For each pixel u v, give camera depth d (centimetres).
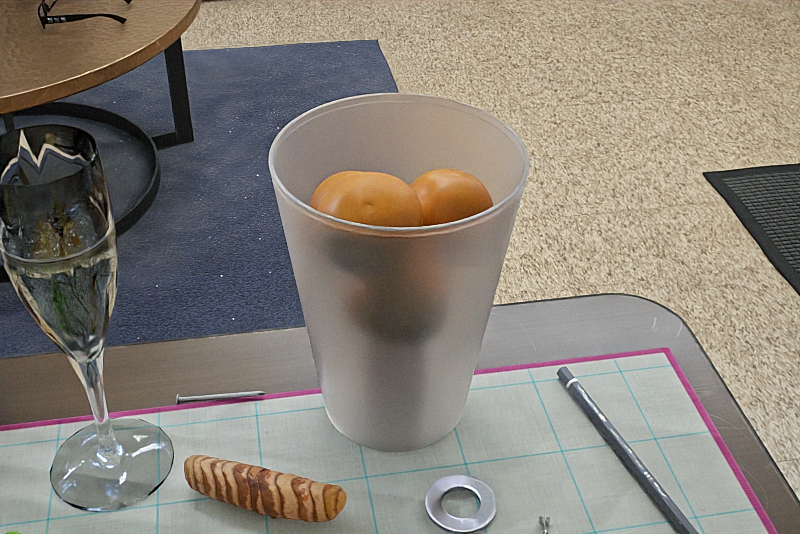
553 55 261.9
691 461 53.9
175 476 52.4
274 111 233.8
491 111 236.9
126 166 213.3
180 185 207.7
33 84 151.1
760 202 206.3
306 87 243.8
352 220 43.8
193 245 191.0
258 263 186.8
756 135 229.8
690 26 278.2
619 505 51.4
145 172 211.6
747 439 55.7
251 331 62.3
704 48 266.9
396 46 264.6
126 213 192.7
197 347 61.0
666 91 246.6
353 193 44.1
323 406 56.7
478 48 264.5
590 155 221.4
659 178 214.2
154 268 185.0
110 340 168.9
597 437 55.2
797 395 162.0
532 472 53.1
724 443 55.0
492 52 262.7
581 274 186.8
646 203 206.4
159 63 252.9
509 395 57.7
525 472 53.1
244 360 60.2
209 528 49.8
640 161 219.7
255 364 59.9
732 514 51.1
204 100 237.6
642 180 213.5
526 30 274.2
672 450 54.5
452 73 252.5
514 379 58.7
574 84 248.8
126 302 177.0
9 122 154.0
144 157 216.4
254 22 275.4
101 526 49.8
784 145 226.4
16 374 58.8
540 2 290.0
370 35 269.9
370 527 50.0
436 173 49.4
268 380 58.8
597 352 61.3
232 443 54.4
